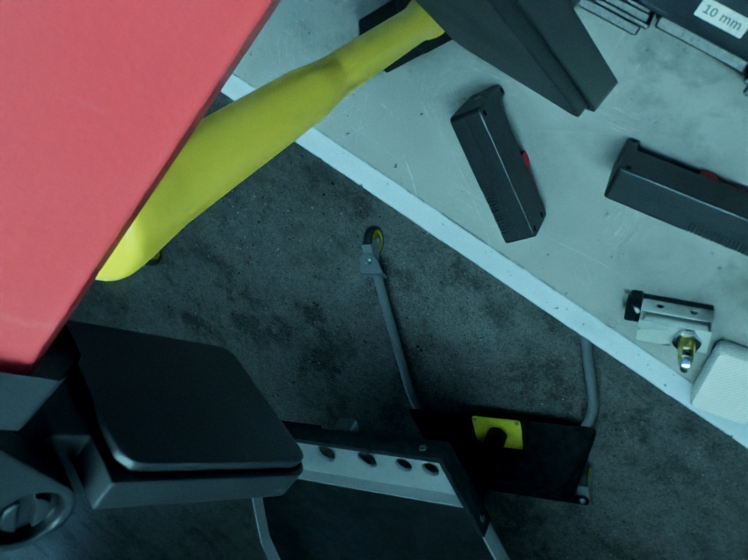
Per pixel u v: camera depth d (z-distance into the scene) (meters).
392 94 0.569
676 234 0.527
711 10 0.394
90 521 3.511
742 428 0.590
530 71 0.095
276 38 0.588
